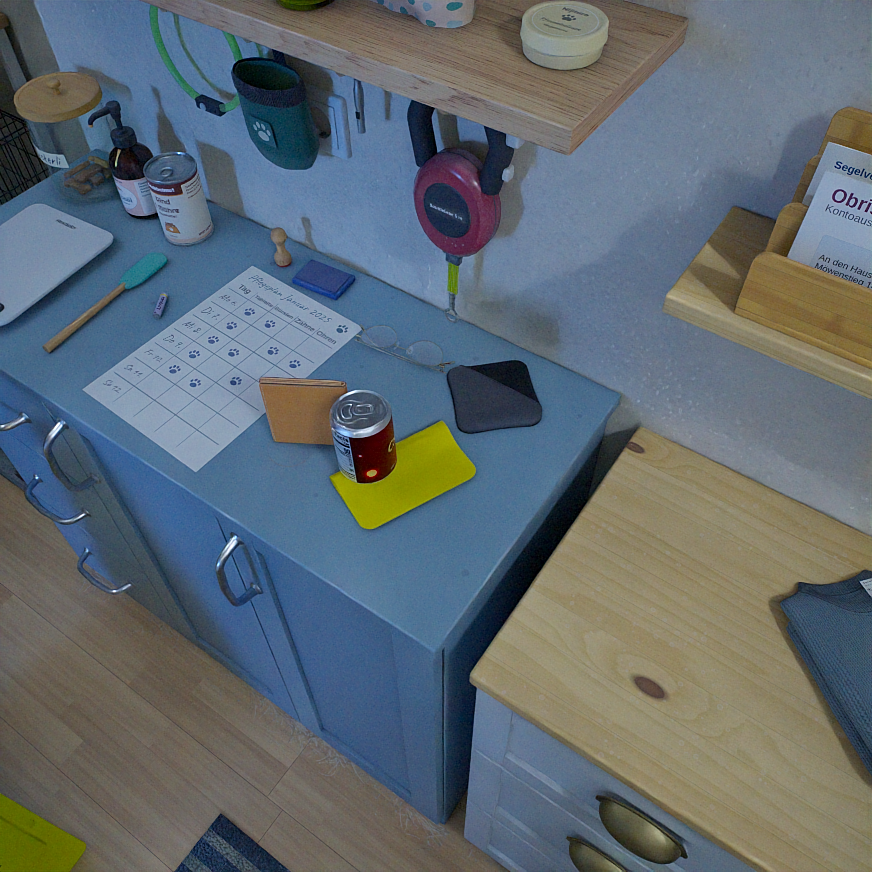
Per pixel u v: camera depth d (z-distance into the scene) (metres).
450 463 0.937
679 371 0.930
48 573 1.827
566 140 0.570
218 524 0.982
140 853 1.472
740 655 0.837
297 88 0.914
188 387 1.018
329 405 0.903
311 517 0.898
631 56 0.622
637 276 0.874
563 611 0.869
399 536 0.882
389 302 1.112
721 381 0.904
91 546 1.581
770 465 0.946
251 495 0.917
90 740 1.597
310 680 1.288
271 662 1.330
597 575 0.896
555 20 0.610
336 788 1.538
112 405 1.000
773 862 0.718
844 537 0.923
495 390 0.997
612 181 0.812
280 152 0.983
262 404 0.999
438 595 0.838
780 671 0.826
